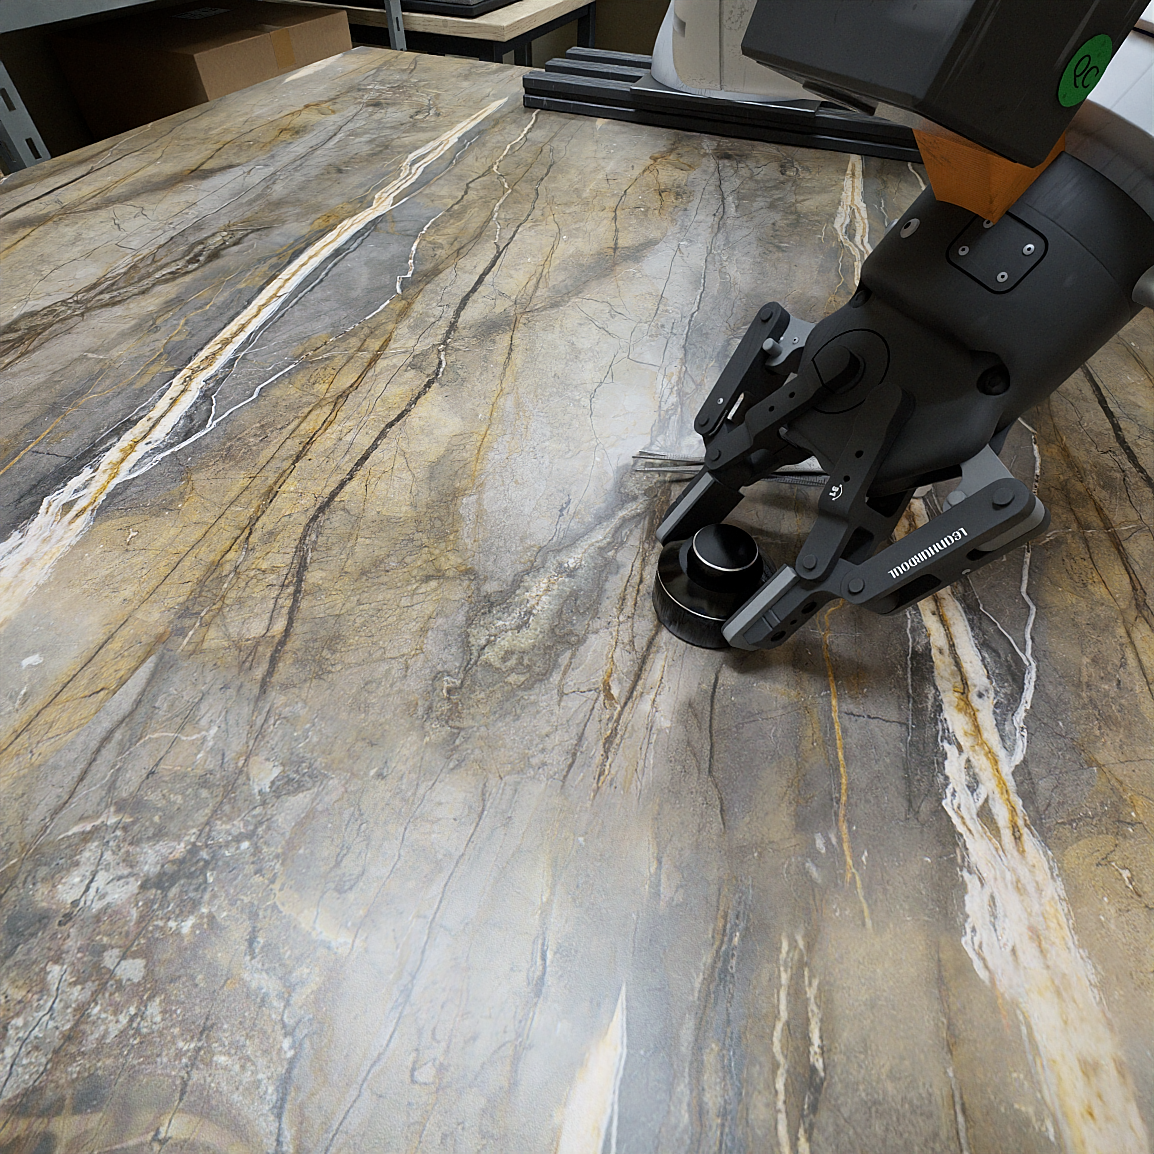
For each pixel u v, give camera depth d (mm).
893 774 232
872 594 205
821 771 232
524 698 248
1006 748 240
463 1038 179
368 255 492
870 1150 166
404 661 258
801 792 227
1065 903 205
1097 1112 172
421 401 372
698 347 418
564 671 257
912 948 196
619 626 272
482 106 753
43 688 246
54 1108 167
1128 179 168
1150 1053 180
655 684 254
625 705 248
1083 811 225
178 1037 177
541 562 294
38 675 249
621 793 225
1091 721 248
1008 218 175
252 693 247
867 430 211
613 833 216
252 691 247
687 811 222
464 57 2185
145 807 218
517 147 662
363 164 619
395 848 211
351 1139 165
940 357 205
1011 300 178
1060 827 221
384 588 282
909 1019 184
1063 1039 182
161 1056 175
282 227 521
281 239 507
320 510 312
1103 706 253
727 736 240
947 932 199
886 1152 166
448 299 451
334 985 186
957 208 184
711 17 262
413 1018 182
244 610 272
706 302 457
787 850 214
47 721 237
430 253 497
